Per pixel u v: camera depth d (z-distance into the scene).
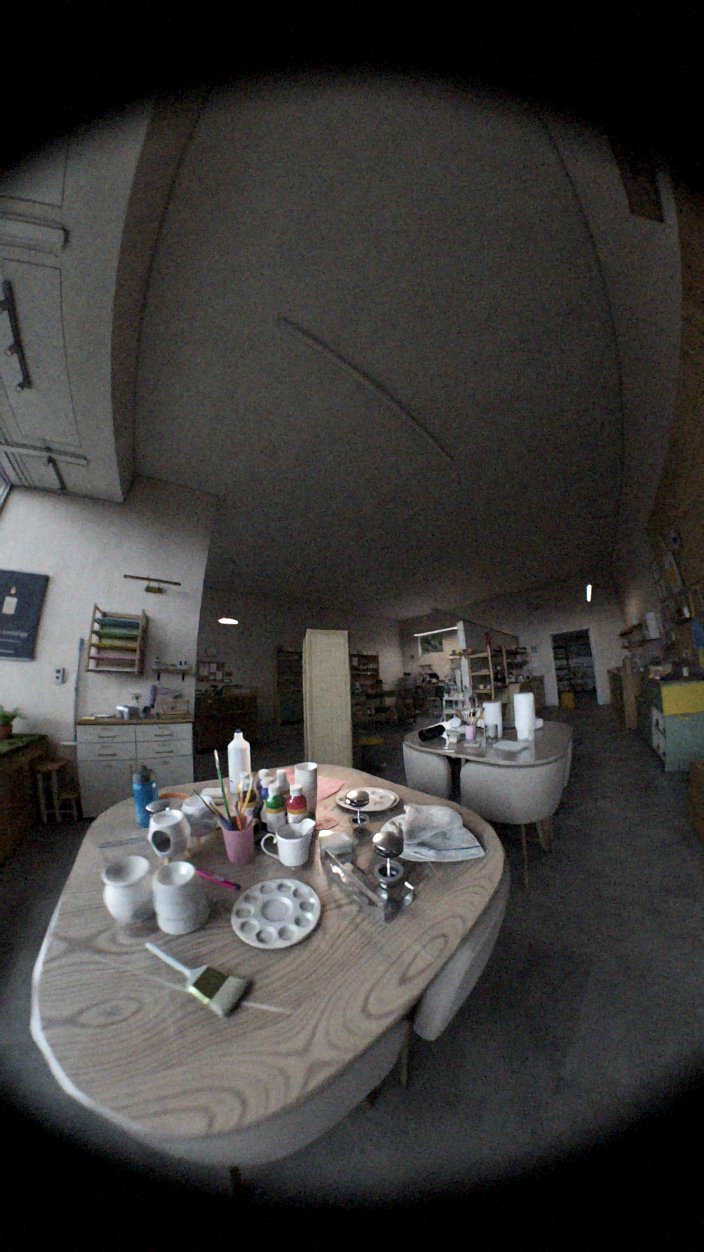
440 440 2.052
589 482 2.238
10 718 1.049
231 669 5.667
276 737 4.581
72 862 0.754
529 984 0.330
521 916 0.630
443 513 3.256
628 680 2.647
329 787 0.873
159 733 1.651
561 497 2.623
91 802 1.193
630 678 2.626
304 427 1.916
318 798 0.795
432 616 9.055
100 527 1.823
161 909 0.232
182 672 2.197
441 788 1.220
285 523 3.426
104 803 1.252
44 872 0.594
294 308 0.926
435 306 0.894
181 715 1.820
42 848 0.739
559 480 2.332
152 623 2.086
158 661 2.013
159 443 1.795
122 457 1.563
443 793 1.207
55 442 1.075
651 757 1.562
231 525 3.342
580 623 5.169
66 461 1.277
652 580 2.088
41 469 1.229
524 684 4.166
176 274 0.564
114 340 0.659
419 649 9.400
